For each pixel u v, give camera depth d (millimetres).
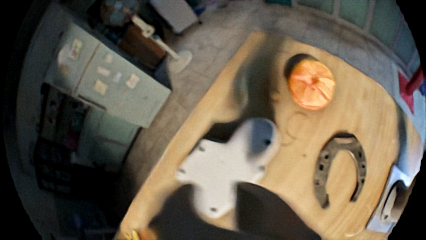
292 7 1213
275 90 240
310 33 997
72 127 899
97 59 748
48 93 681
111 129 1255
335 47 824
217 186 199
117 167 1565
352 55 708
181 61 1651
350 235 66
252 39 332
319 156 173
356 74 169
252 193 75
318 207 142
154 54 1832
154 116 1480
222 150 218
